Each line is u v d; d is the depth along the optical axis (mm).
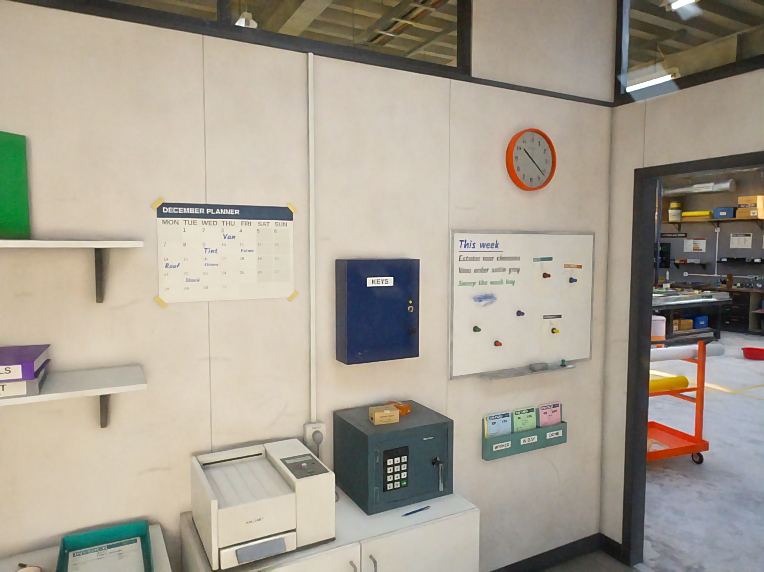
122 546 1795
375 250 2319
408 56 5563
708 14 4622
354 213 2262
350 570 1784
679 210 12321
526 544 2852
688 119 2582
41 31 1710
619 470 2988
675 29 5118
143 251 1889
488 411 2672
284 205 2118
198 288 1981
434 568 1947
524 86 2645
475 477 2659
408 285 2273
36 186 1729
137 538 1844
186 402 1989
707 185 11339
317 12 3890
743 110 2366
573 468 2985
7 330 1717
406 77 2338
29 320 1743
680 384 4591
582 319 2924
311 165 2141
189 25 1908
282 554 1717
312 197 2151
